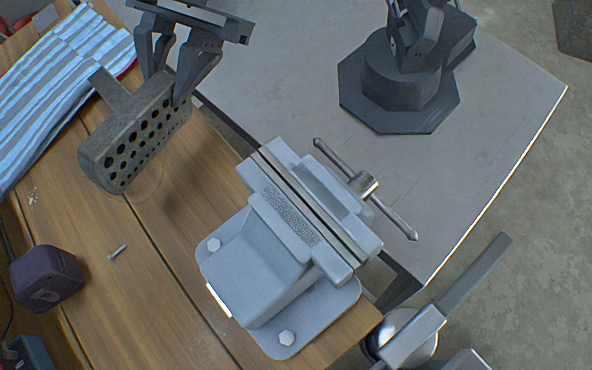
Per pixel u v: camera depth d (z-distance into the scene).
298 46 0.687
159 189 0.494
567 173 1.252
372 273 1.198
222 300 0.359
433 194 0.540
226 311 0.359
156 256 0.456
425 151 0.570
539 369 0.994
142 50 0.377
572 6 1.362
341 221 0.319
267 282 0.354
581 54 1.445
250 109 0.637
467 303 1.119
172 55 0.717
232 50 0.701
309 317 0.394
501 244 0.398
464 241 1.203
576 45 1.417
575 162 1.265
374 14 0.705
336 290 0.403
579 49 1.427
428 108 0.591
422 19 0.455
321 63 0.663
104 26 0.653
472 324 1.089
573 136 1.311
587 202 1.195
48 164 0.538
